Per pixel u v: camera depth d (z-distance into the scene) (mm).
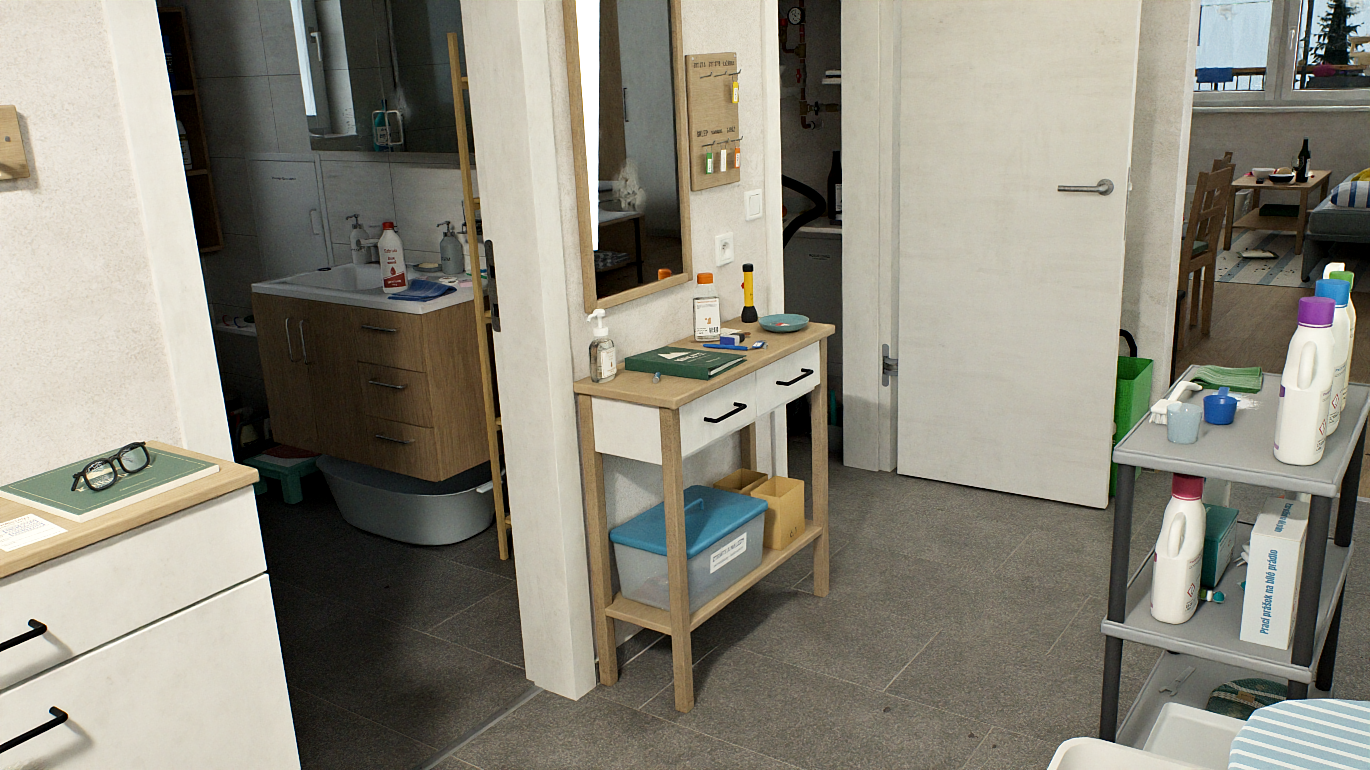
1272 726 1170
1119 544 2129
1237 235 8410
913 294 3949
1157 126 3782
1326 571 2342
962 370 3926
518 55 2392
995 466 3955
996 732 2625
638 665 2982
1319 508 1912
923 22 3676
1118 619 2171
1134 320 3992
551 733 2704
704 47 2933
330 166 4105
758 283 3305
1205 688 2579
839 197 4345
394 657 3080
